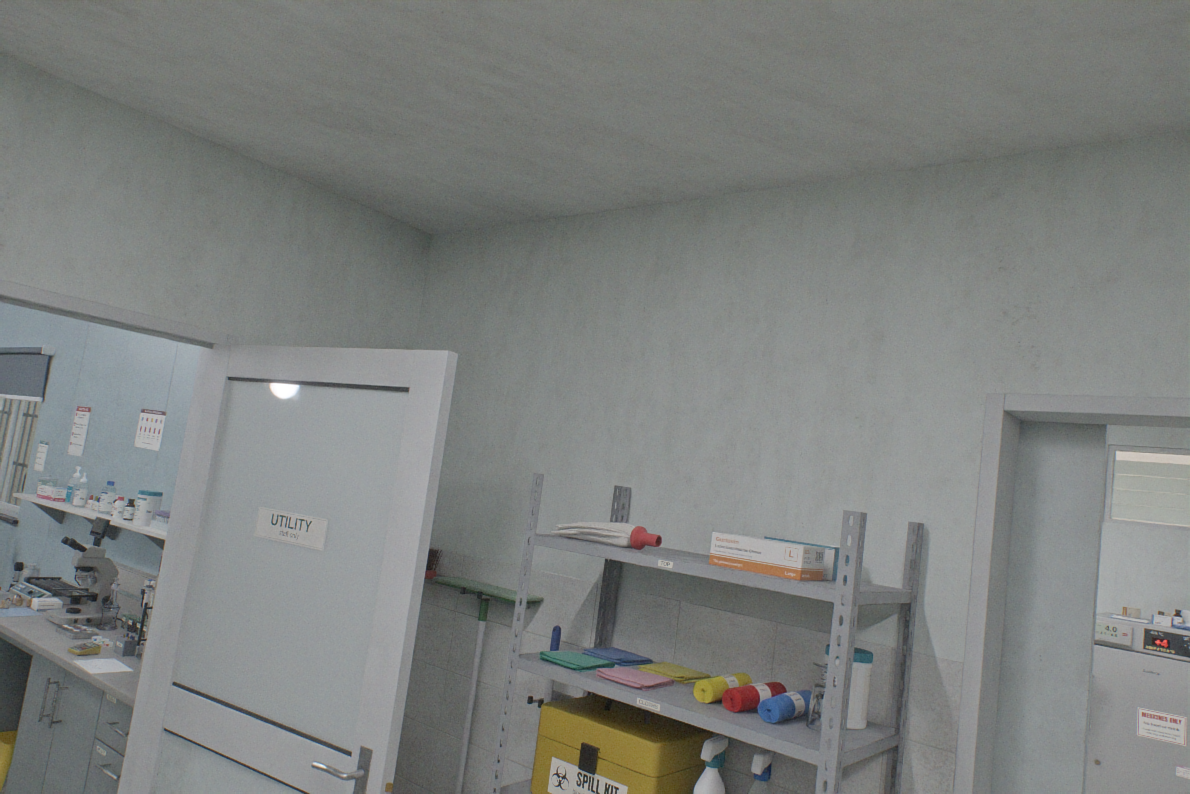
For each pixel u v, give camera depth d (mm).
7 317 6292
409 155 2573
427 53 1936
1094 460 1992
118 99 2454
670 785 2043
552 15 1713
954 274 2092
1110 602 4843
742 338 2432
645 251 2702
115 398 4950
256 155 2757
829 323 2274
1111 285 1880
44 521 5287
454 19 1778
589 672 2150
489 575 2889
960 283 2080
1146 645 4182
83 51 2175
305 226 2953
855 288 2245
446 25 1805
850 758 1736
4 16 2049
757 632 2255
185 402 4425
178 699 2519
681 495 2474
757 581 1838
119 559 4594
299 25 1891
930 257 2136
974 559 1954
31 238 2321
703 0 1596
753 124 2069
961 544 1984
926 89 1807
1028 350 1962
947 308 2089
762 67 1803
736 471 2376
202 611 2721
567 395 2808
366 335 3165
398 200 3017
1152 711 4125
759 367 2383
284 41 1973
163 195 2582
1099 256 1904
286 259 2902
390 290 3241
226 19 1910
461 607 2947
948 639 1969
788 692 1967
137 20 1973
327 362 2401
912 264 2161
